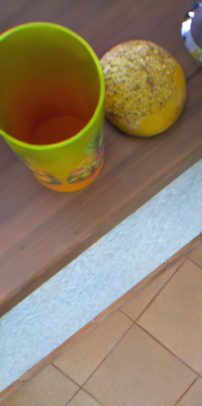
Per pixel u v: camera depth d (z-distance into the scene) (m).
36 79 0.467
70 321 1.233
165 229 1.082
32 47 0.429
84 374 1.516
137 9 0.535
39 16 0.532
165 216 0.982
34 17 0.531
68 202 0.534
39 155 0.424
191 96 0.538
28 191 0.532
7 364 1.156
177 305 1.524
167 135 0.537
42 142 0.530
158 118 0.513
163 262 1.429
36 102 0.496
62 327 1.228
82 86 0.470
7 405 1.508
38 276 0.538
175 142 0.538
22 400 1.510
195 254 1.525
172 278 1.523
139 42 0.509
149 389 1.523
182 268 1.524
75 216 0.534
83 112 0.514
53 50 0.434
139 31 0.535
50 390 1.512
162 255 1.324
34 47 0.430
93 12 0.533
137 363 1.521
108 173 0.535
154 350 1.523
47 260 0.534
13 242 0.532
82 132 0.409
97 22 0.534
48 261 0.534
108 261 0.978
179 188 0.879
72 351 1.514
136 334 1.520
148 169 0.537
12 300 0.545
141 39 0.536
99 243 0.831
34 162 0.447
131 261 1.123
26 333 1.022
